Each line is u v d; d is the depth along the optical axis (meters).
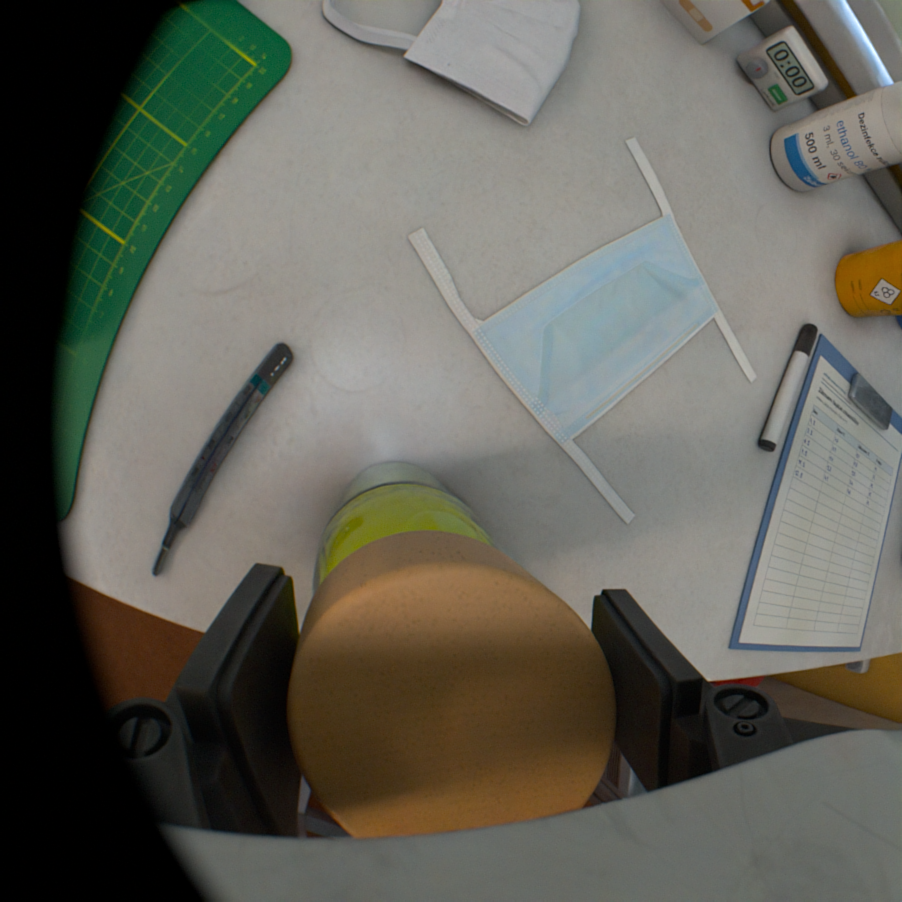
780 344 0.395
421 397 0.145
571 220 0.213
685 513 0.301
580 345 0.221
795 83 0.330
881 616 0.561
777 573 0.382
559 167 0.199
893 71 0.359
